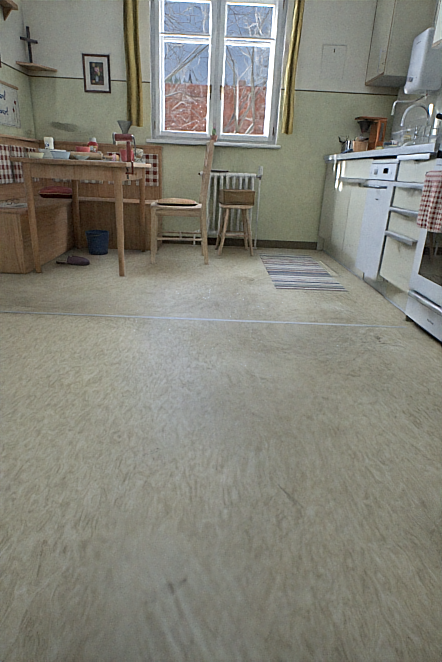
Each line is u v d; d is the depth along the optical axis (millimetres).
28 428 1245
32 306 2280
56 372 1582
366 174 3013
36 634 705
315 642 713
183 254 3824
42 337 1888
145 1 3598
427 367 1773
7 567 819
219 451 1184
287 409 1409
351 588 810
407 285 2319
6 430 1231
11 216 2778
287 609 765
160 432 1255
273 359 1779
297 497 1030
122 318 2167
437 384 1630
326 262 3775
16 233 2819
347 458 1180
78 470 1085
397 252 2460
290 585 810
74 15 3629
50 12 3620
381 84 3754
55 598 765
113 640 702
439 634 735
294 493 1042
